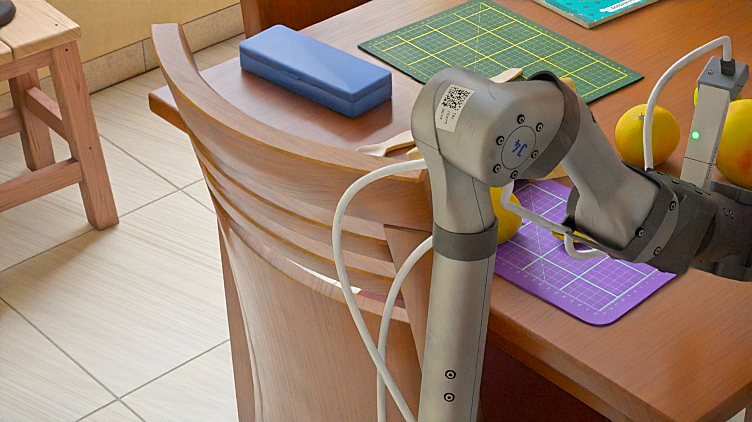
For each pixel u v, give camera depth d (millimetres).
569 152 1129
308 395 1697
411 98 1884
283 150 1369
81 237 2957
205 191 3087
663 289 1555
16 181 2837
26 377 2612
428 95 1053
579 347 1479
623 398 1428
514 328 1514
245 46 1928
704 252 1315
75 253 2913
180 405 2547
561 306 1529
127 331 2714
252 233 1540
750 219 1390
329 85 1845
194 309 2764
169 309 2765
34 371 2625
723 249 1350
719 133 1383
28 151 3118
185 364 2636
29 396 2571
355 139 1805
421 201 1343
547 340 1489
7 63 2719
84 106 2842
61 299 2794
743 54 1968
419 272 1413
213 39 3603
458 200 1080
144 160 3187
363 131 1820
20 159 3196
